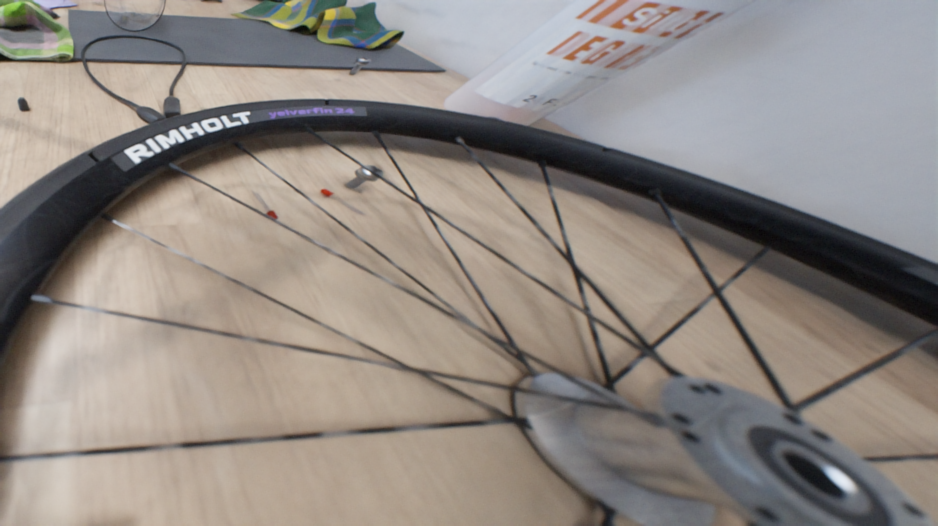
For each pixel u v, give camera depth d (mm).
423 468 119
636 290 188
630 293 186
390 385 139
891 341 178
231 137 217
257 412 128
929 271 172
